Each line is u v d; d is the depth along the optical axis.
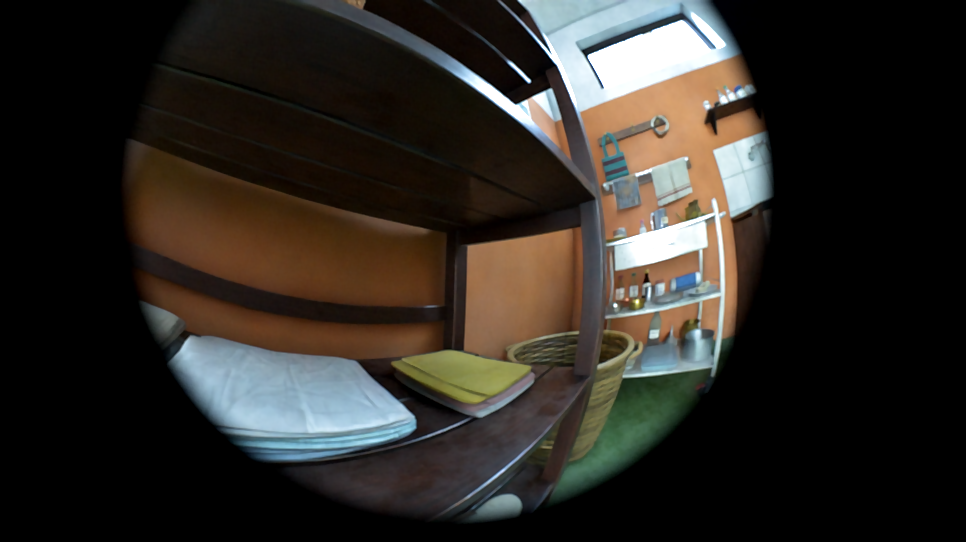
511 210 0.416
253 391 0.087
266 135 0.188
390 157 0.245
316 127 0.187
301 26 0.085
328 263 0.425
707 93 0.592
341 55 0.115
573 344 0.666
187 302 0.165
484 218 0.473
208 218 0.251
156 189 0.152
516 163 0.249
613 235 1.034
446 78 0.140
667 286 0.742
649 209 0.972
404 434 0.128
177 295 0.151
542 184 0.299
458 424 0.173
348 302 0.429
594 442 0.273
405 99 0.160
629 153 1.140
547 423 0.145
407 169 0.272
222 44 0.069
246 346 0.172
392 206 0.414
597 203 0.346
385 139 0.214
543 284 0.974
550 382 0.262
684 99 0.766
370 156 0.243
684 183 0.728
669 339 0.532
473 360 0.356
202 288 0.188
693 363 0.272
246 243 0.308
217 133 0.163
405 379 0.303
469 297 0.659
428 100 0.162
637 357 0.590
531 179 0.286
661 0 0.728
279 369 0.155
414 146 0.225
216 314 0.210
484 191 0.331
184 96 0.089
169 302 0.130
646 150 1.035
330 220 0.452
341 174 0.287
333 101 0.156
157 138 0.121
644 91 1.044
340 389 0.164
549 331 0.953
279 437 0.057
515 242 0.878
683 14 0.636
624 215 1.110
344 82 0.138
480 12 0.354
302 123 0.178
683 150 0.796
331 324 0.386
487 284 0.722
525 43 0.419
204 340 0.110
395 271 0.527
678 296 0.522
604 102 1.325
